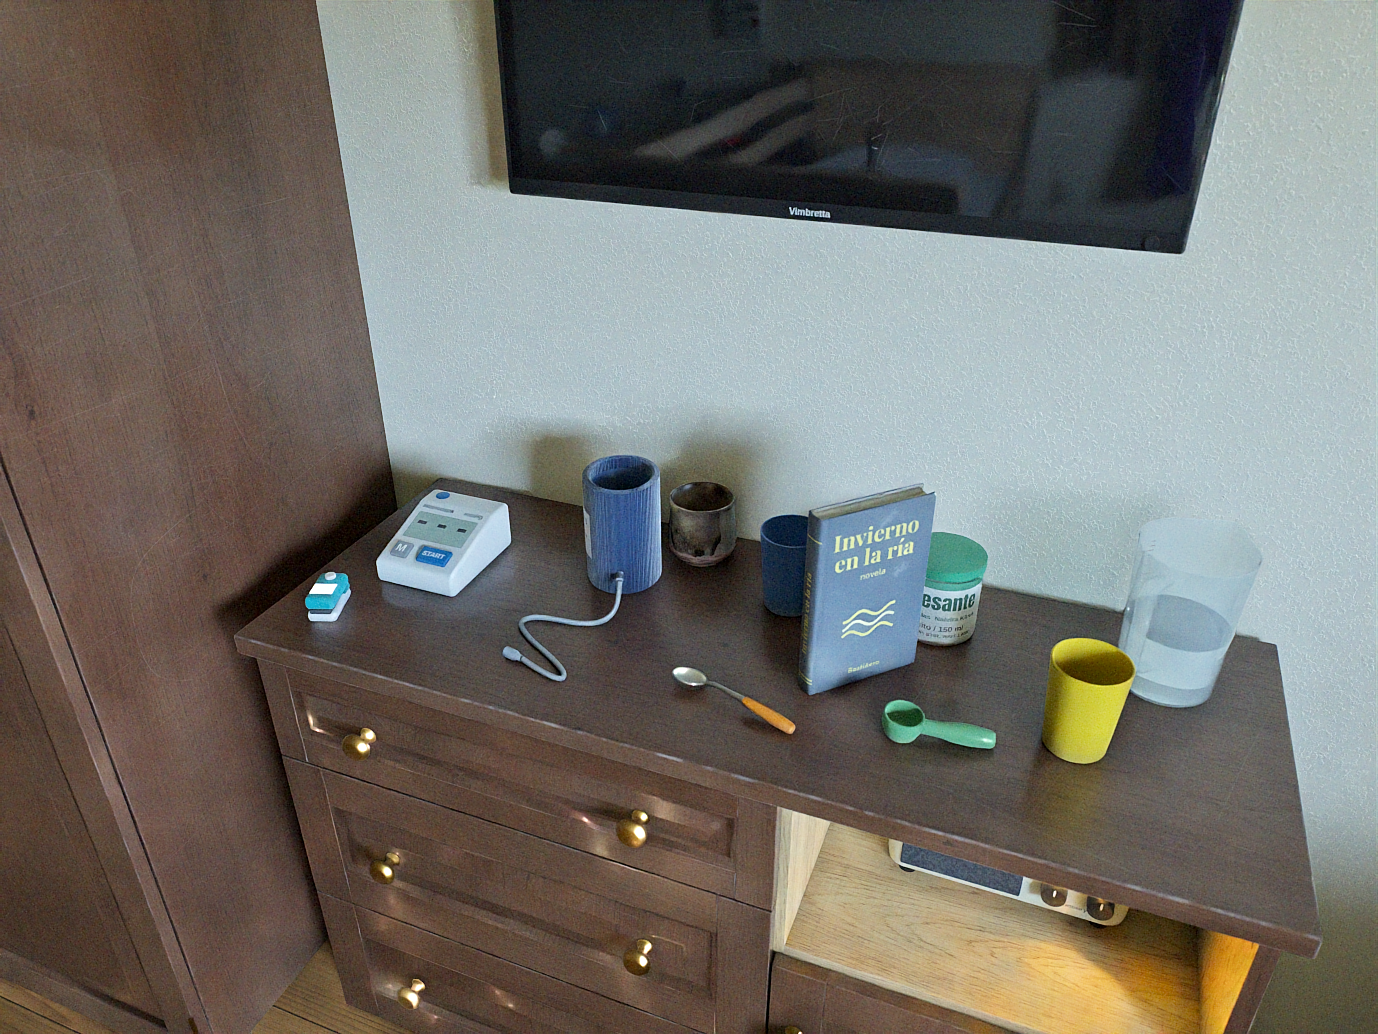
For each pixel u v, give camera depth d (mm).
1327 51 908
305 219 1286
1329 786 1229
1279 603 1150
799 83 1019
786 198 1077
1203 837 911
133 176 1049
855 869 1207
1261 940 841
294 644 1163
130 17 1014
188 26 1077
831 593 1026
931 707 1065
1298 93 929
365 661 1136
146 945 1308
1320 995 1373
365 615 1212
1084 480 1169
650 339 1296
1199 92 897
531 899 1221
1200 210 1001
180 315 1135
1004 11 924
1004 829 921
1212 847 902
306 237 1293
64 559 1056
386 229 1369
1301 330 1016
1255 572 989
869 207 1049
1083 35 910
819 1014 1117
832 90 1010
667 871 1102
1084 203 972
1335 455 1058
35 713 1152
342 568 1301
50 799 1223
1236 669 1117
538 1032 1353
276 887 1473
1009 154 977
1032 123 958
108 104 1009
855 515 992
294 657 1155
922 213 1033
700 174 1100
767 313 1220
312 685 1187
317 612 1190
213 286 1170
